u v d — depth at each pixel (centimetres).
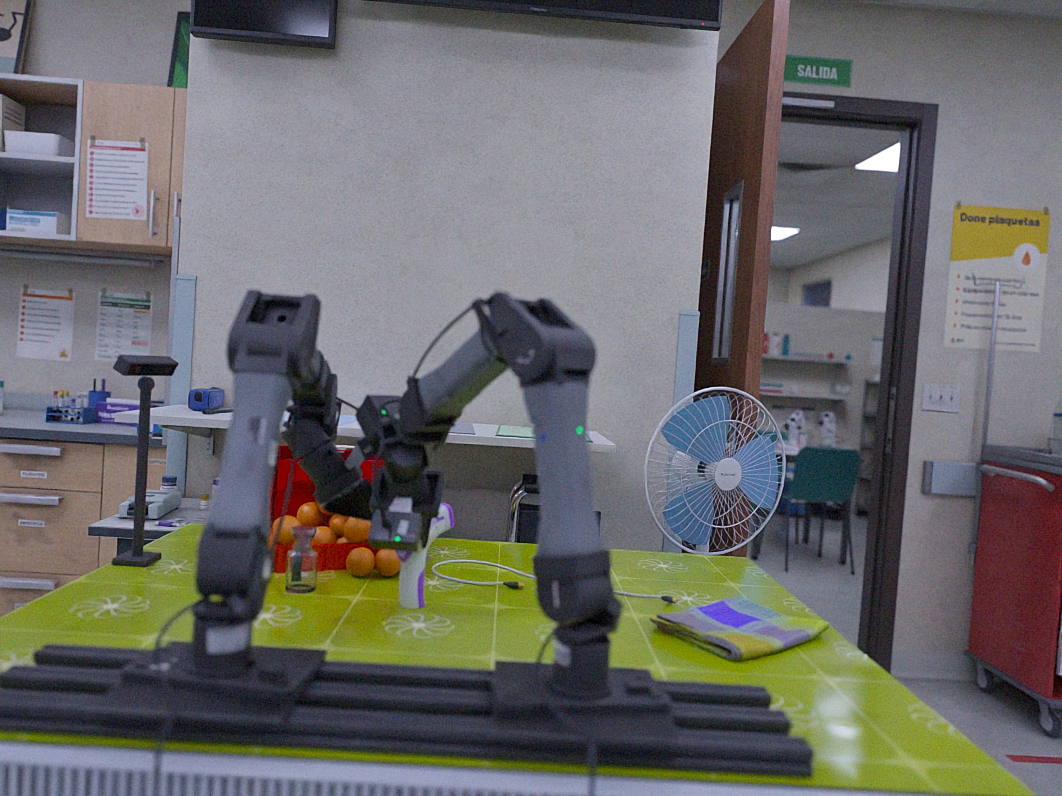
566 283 216.5
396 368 215.5
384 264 214.3
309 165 212.5
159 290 319.6
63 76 314.9
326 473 118.9
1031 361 335.8
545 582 85.9
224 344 213.3
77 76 315.1
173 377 212.6
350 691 84.5
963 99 330.3
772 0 226.3
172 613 113.7
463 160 214.1
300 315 97.0
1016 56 330.6
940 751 86.5
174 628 107.8
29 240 295.9
